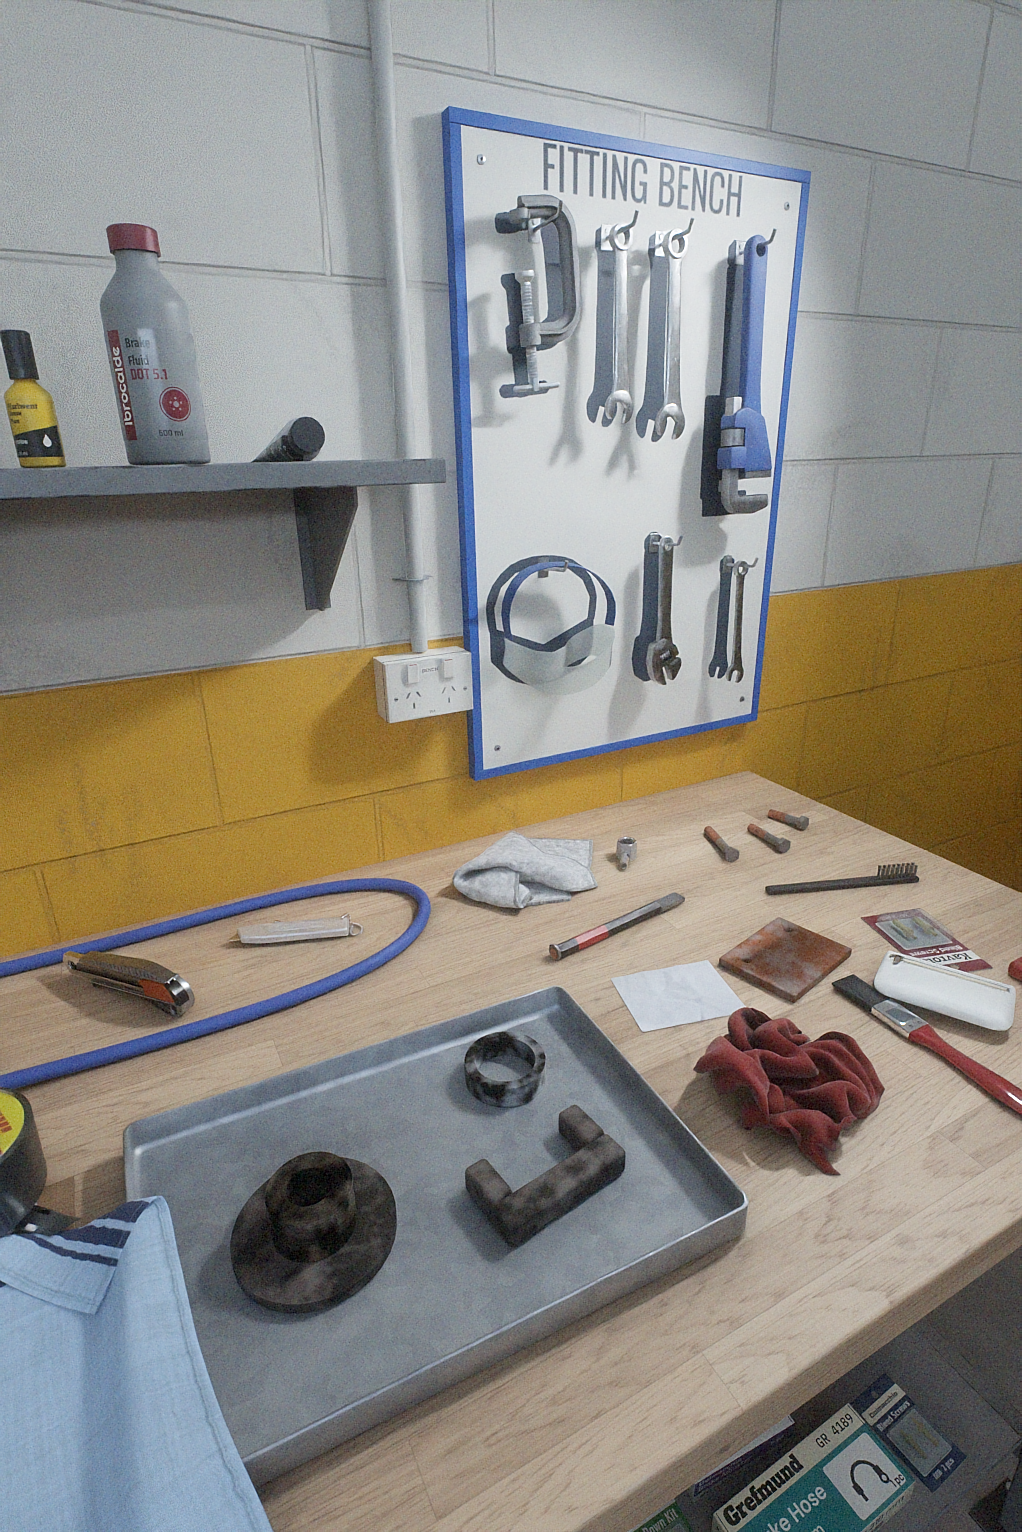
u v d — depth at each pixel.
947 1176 0.606
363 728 1.023
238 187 0.780
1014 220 1.266
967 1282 0.564
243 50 0.748
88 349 0.766
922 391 1.291
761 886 1.013
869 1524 0.939
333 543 0.832
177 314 0.675
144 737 0.902
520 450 0.984
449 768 1.102
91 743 0.878
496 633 1.049
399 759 1.062
